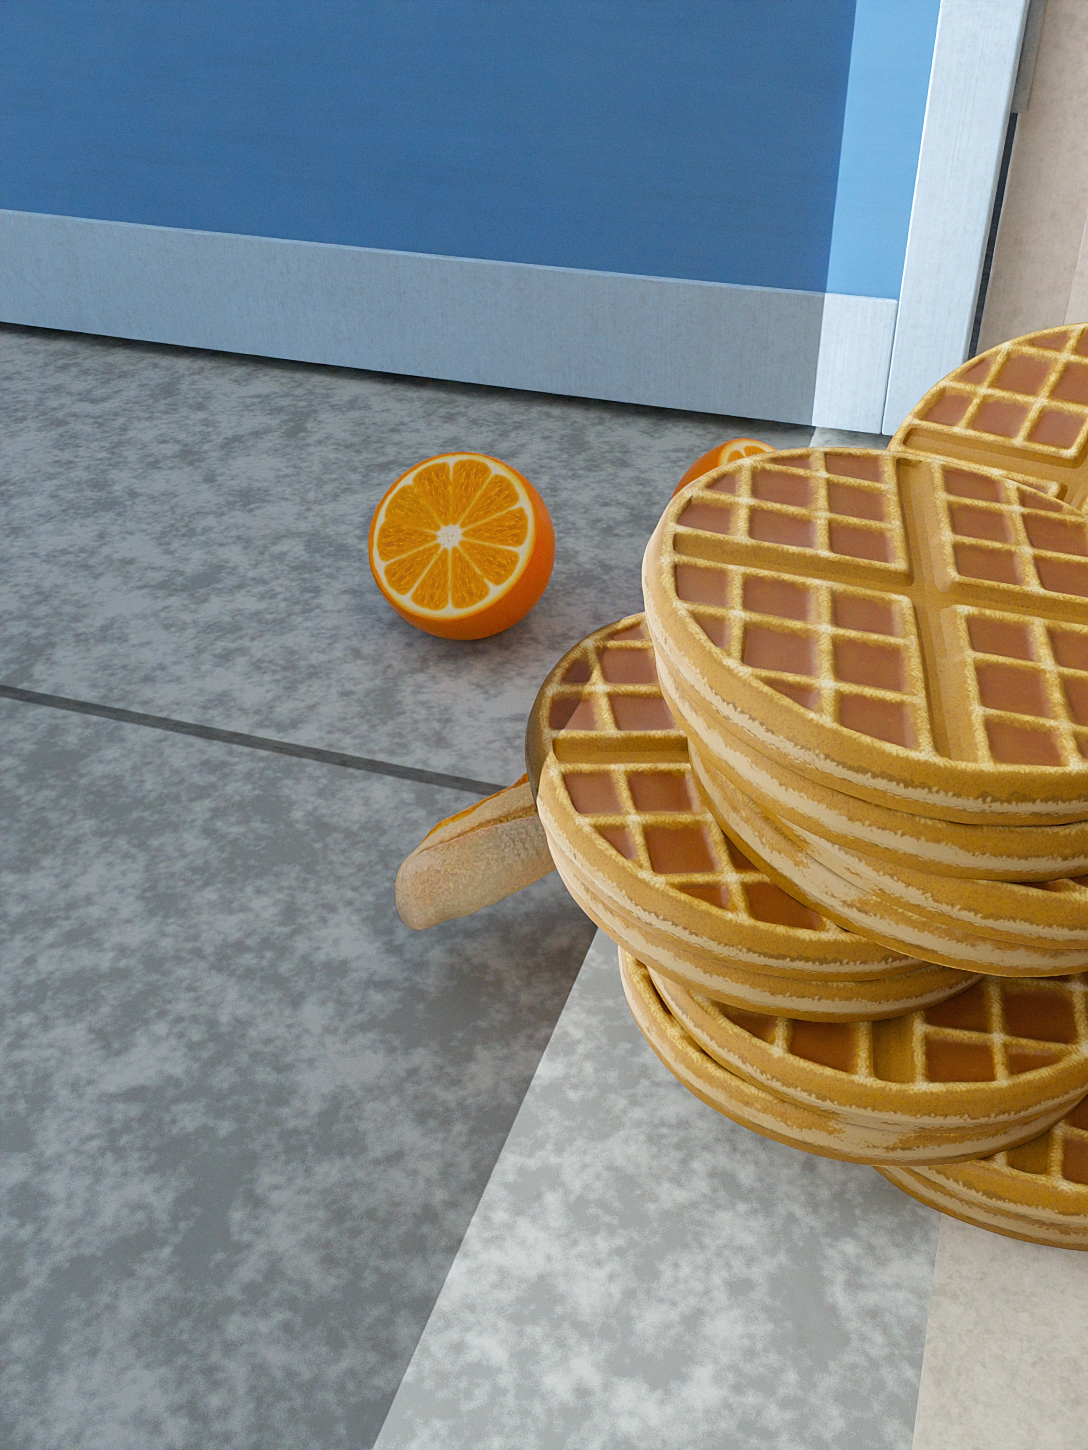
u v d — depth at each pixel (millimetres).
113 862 625
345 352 1039
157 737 700
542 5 855
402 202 960
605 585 809
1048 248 879
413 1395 428
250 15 922
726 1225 472
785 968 421
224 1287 458
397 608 731
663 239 911
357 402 1025
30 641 774
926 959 413
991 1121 426
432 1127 506
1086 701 399
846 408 930
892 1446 413
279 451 961
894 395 914
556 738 470
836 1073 429
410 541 735
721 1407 423
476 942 580
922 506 477
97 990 564
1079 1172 444
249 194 997
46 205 1061
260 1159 497
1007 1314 445
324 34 912
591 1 844
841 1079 427
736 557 438
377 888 608
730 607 410
